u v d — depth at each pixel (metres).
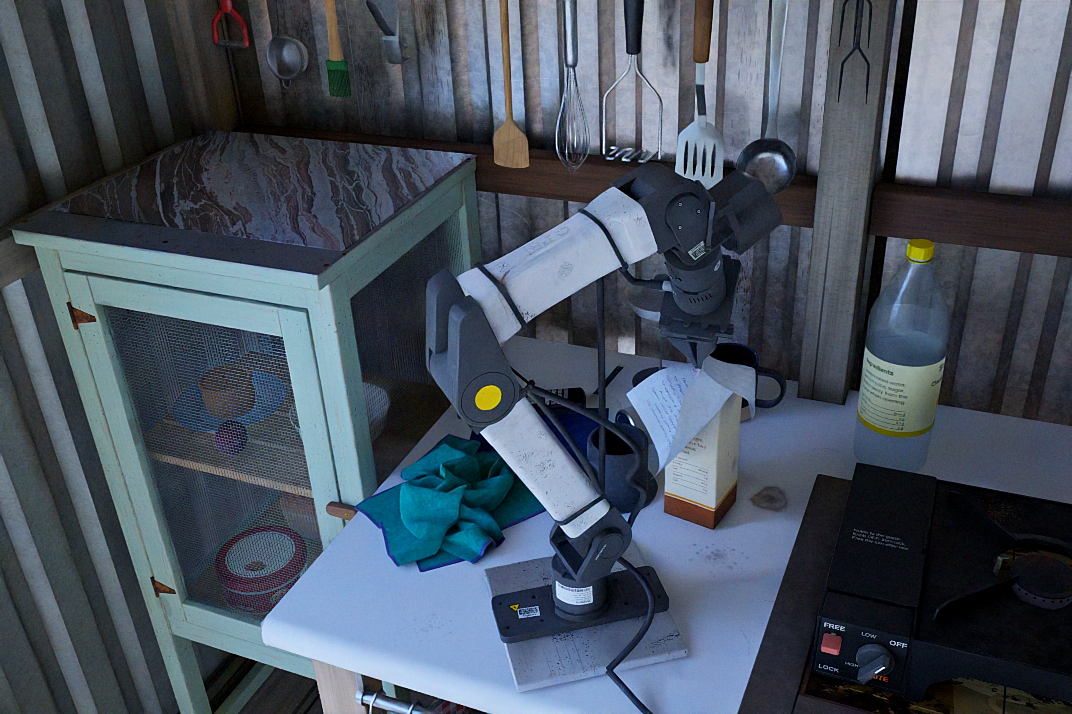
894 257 1.527
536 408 1.567
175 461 1.650
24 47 1.469
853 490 1.224
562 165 1.616
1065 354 1.497
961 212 1.414
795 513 1.356
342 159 1.609
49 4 1.523
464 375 0.943
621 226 0.960
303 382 1.385
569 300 1.798
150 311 1.437
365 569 1.299
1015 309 1.506
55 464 1.675
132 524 1.703
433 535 1.300
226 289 1.363
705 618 1.199
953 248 1.512
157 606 1.794
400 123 1.764
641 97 1.563
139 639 1.893
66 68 1.571
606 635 1.166
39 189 1.561
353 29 1.695
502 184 1.675
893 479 1.239
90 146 1.639
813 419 1.543
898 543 1.139
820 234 1.459
